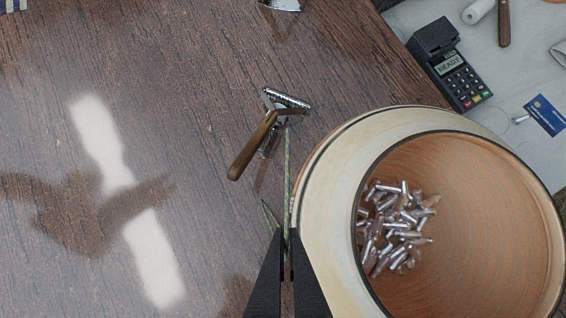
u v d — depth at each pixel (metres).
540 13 0.636
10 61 0.459
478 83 0.568
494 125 0.578
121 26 0.472
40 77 0.452
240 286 0.380
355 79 0.448
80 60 0.459
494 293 0.314
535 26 0.629
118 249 0.392
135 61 0.458
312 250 0.254
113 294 0.379
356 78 0.448
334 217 0.245
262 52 0.459
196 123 0.433
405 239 0.375
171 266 0.387
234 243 0.393
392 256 0.368
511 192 0.321
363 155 0.256
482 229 0.350
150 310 0.375
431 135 0.243
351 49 0.460
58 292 0.380
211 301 0.377
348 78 0.448
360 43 0.462
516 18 0.634
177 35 0.468
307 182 0.277
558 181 0.551
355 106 0.437
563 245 0.222
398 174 0.401
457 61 0.578
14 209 0.406
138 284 0.382
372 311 0.224
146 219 0.401
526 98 0.591
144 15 0.477
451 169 0.368
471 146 0.336
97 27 0.472
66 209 0.405
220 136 0.428
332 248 0.241
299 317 0.121
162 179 0.414
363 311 0.229
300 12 0.476
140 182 0.413
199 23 0.473
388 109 0.297
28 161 0.421
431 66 0.577
